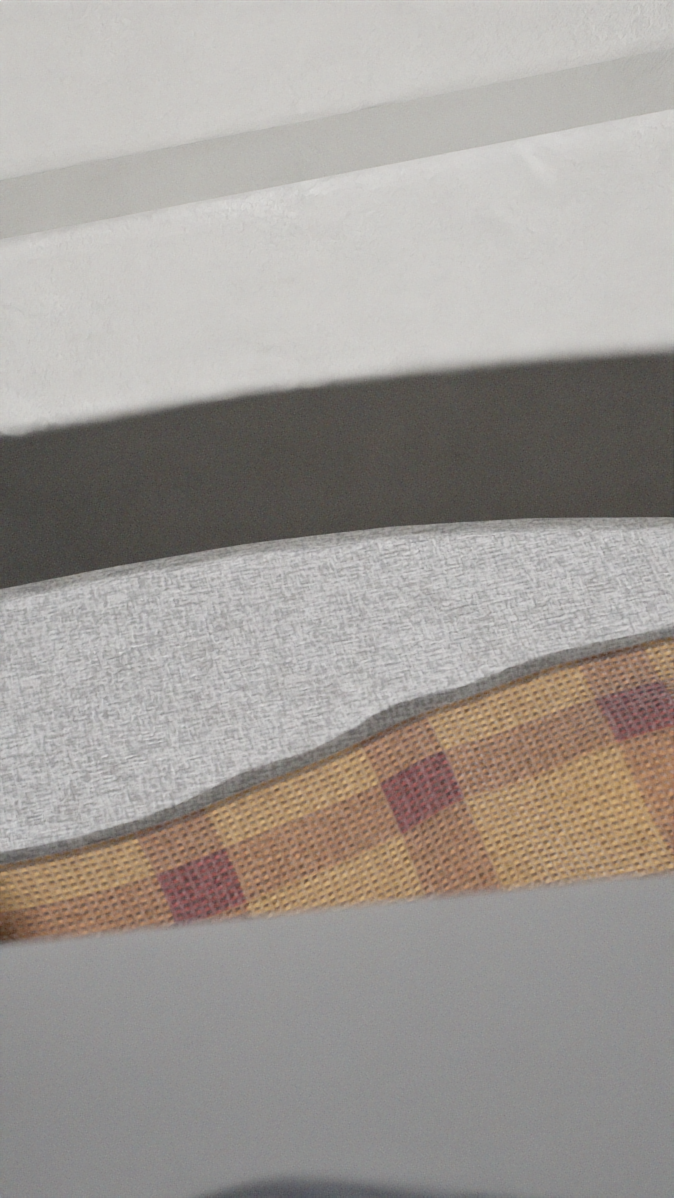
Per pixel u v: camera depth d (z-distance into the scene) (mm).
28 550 707
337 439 704
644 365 709
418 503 721
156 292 671
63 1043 75
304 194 663
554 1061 71
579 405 712
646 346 706
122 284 668
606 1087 69
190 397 689
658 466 728
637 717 571
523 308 692
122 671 592
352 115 655
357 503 717
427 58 649
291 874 555
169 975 79
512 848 553
